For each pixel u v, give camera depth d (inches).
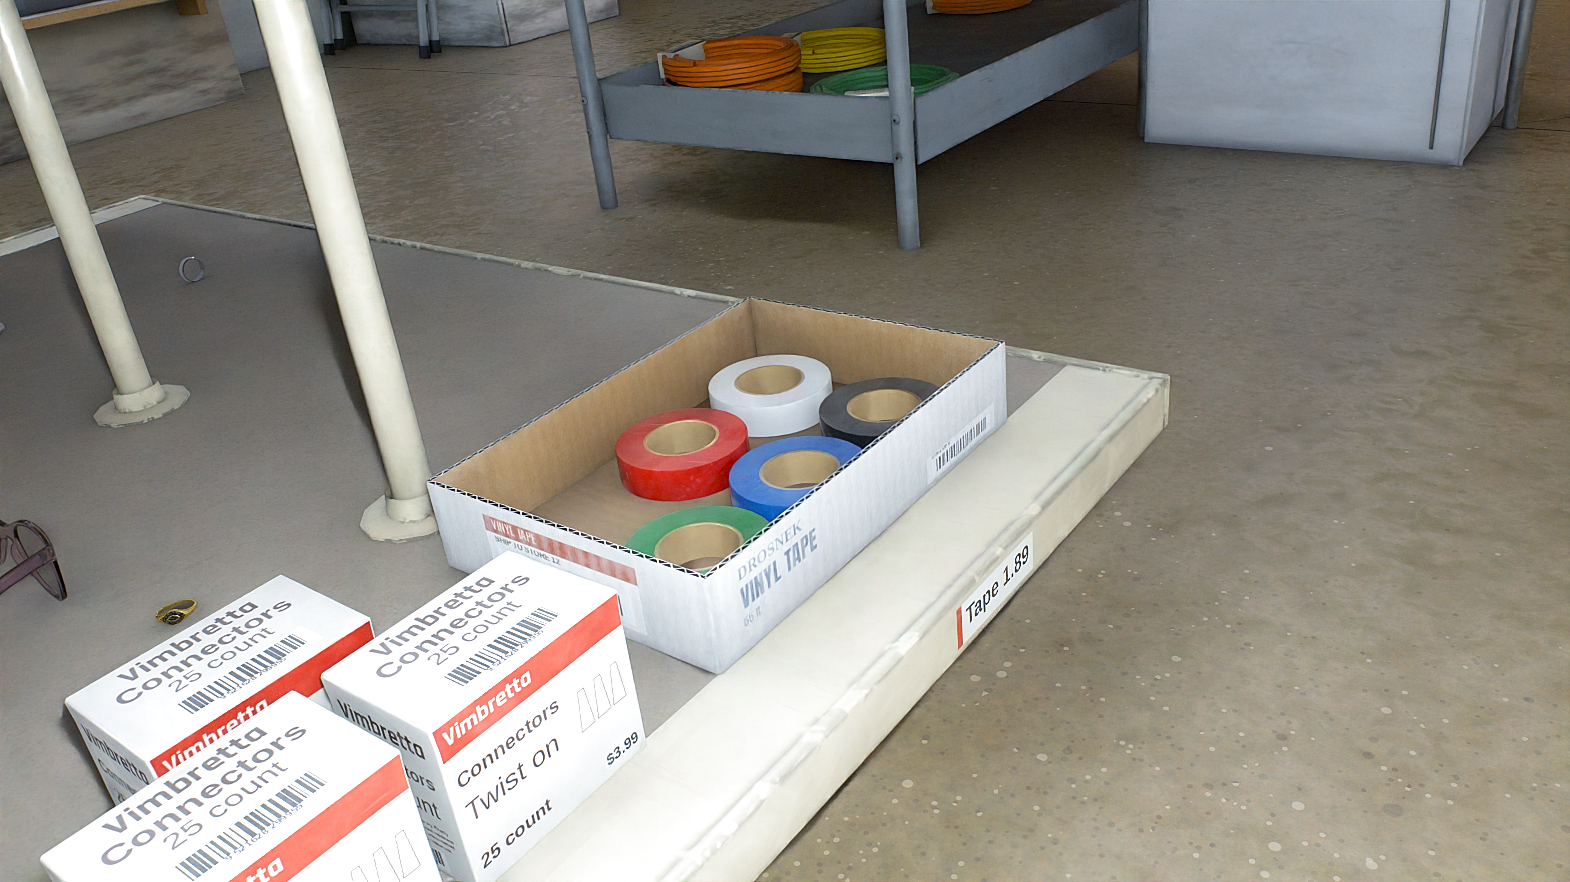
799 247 57.62
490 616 17.47
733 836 17.27
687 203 65.99
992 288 50.51
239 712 16.37
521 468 25.30
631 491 25.93
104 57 101.64
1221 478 35.53
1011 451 26.11
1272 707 26.85
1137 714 27.13
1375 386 39.52
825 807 25.64
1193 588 31.00
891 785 26.01
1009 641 29.91
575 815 17.87
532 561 18.67
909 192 54.54
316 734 15.52
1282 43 60.75
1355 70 59.25
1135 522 33.97
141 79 104.45
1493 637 28.07
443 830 16.45
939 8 82.56
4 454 31.61
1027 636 30.01
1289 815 24.07
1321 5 58.91
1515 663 27.21
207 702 16.35
